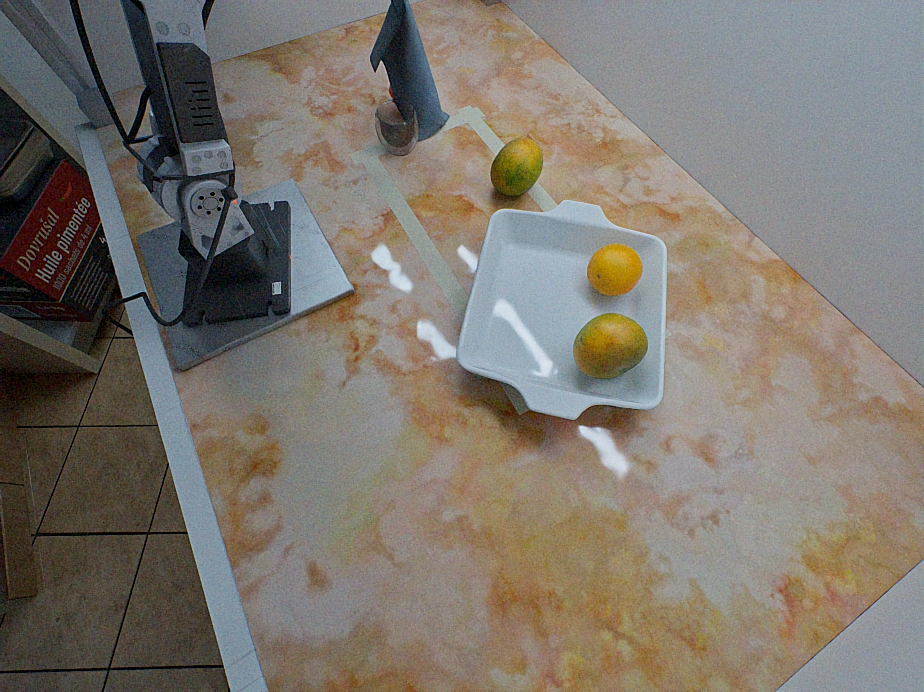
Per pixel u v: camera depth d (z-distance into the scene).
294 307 0.522
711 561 0.418
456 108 0.701
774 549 0.423
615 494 0.443
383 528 0.427
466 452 0.460
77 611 1.077
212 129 0.385
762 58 0.490
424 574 0.410
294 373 0.497
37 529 1.158
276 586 0.404
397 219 0.599
